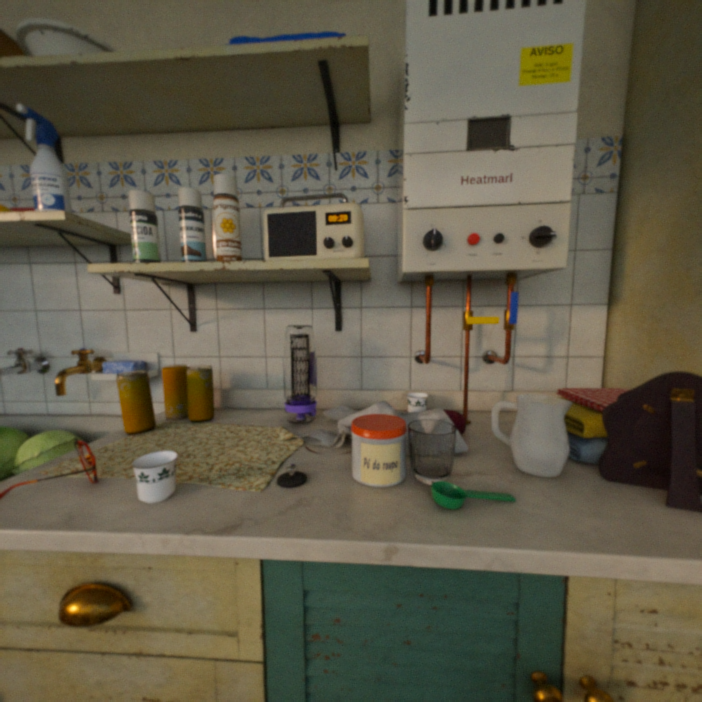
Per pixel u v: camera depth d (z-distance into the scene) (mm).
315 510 474
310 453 673
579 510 471
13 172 1013
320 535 420
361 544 406
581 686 425
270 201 962
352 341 990
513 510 471
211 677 470
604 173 885
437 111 688
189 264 747
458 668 442
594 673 424
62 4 962
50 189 826
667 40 756
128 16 951
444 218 707
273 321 1002
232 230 803
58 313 1054
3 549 447
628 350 856
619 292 888
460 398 962
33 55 786
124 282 1026
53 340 1066
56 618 489
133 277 858
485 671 439
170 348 1038
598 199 895
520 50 664
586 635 420
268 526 439
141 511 479
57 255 1033
